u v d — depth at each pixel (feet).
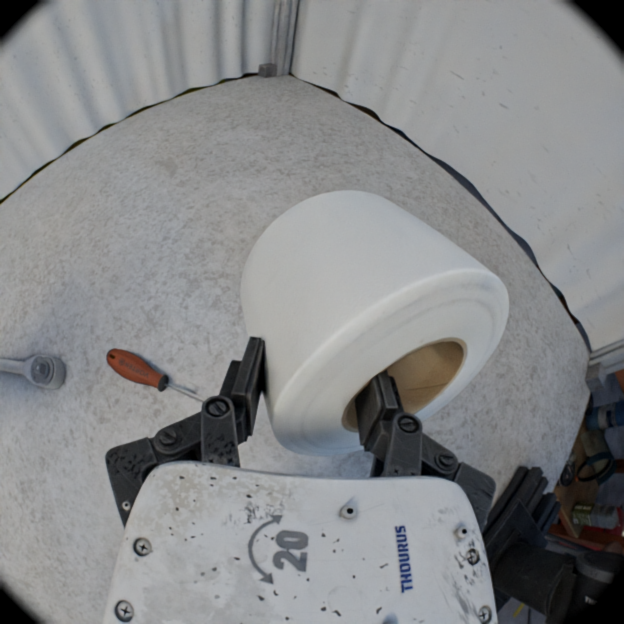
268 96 1.614
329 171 1.293
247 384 0.335
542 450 0.857
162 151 1.249
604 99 0.434
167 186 1.140
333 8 1.105
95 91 1.071
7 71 0.468
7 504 0.450
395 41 1.109
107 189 1.105
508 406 0.928
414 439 0.288
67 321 0.827
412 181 1.368
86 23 0.590
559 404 0.960
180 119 1.402
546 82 0.638
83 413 0.715
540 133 0.854
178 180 1.161
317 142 1.395
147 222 1.046
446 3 0.662
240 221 1.097
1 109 0.607
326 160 1.330
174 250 1.007
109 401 0.754
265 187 1.192
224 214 1.103
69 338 0.805
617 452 3.336
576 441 2.440
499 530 0.581
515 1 0.420
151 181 1.146
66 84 0.840
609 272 0.875
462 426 0.878
